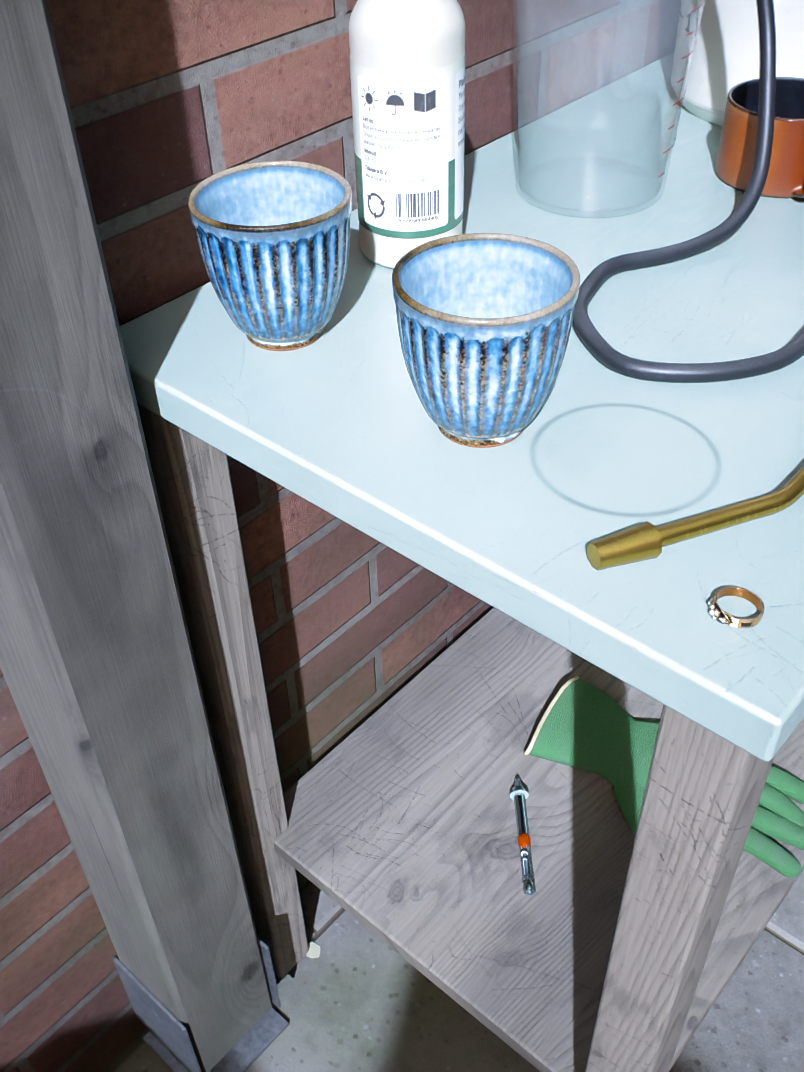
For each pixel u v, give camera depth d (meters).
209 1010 0.886
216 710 0.782
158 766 0.686
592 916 0.849
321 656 0.955
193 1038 0.887
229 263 0.537
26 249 0.455
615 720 0.972
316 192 0.577
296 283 0.541
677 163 0.761
